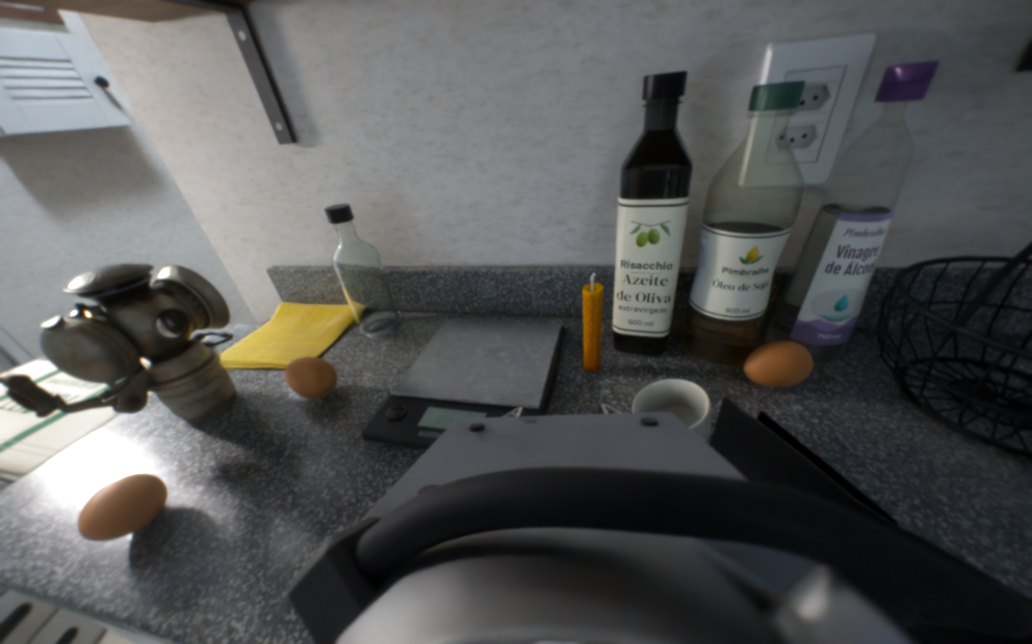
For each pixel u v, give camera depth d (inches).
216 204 21.96
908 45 11.92
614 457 4.09
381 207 19.55
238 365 18.66
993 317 13.80
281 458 13.29
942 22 11.49
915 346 15.13
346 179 19.11
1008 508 9.51
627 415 5.65
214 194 21.58
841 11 11.85
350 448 13.38
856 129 13.37
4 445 17.11
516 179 17.13
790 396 13.47
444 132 16.71
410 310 21.96
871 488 10.29
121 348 12.20
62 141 48.82
